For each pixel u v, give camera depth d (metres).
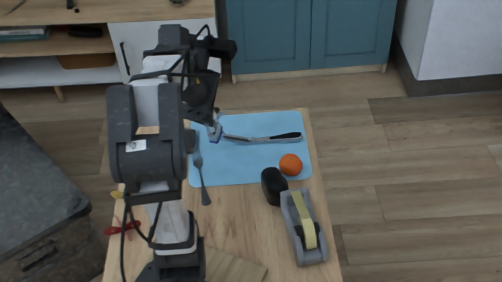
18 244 1.765
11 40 2.660
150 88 0.737
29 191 1.921
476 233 2.166
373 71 2.931
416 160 2.454
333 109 2.722
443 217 2.225
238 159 1.277
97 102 2.822
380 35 2.737
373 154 2.489
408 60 2.725
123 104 0.712
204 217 1.161
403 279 2.029
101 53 2.709
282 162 1.219
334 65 2.836
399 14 2.831
